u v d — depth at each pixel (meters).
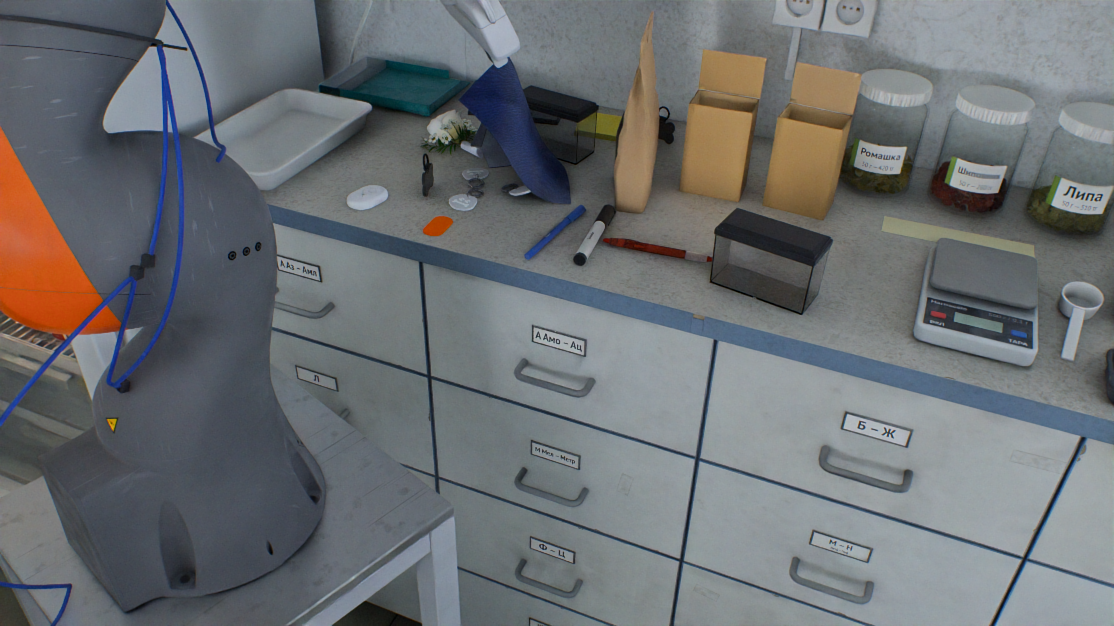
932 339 1.001
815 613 1.251
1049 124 1.276
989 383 0.959
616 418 1.204
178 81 1.346
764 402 1.094
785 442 1.113
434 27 1.584
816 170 1.201
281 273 1.315
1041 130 1.284
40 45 0.705
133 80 1.269
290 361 1.415
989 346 0.979
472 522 1.449
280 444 0.957
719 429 1.144
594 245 1.149
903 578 1.154
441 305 1.222
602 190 1.287
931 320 1.004
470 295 1.191
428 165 1.248
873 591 1.186
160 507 0.889
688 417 1.154
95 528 0.858
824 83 1.193
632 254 1.150
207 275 0.783
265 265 0.834
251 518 0.929
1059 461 0.979
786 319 1.044
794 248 1.017
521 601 1.511
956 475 1.040
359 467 1.083
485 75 1.178
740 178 1.248
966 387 0.959
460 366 1.270
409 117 1.473
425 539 1.028
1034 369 0.980
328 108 1.454
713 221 1.223
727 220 1.060
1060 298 1.061
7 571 1.037
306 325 1.354
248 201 0.805
